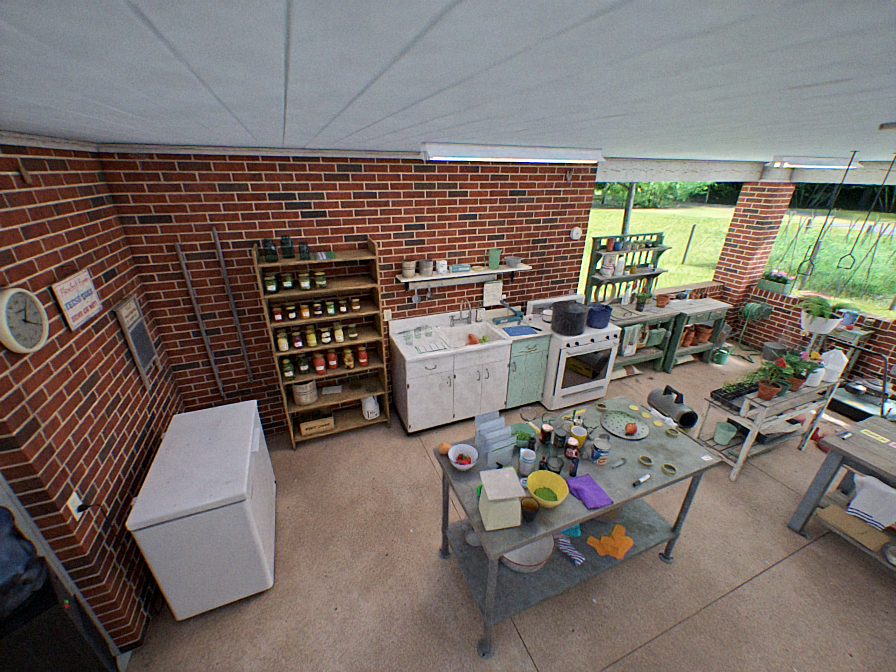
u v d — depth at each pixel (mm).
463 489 1896
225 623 2118
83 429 1803
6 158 1589
